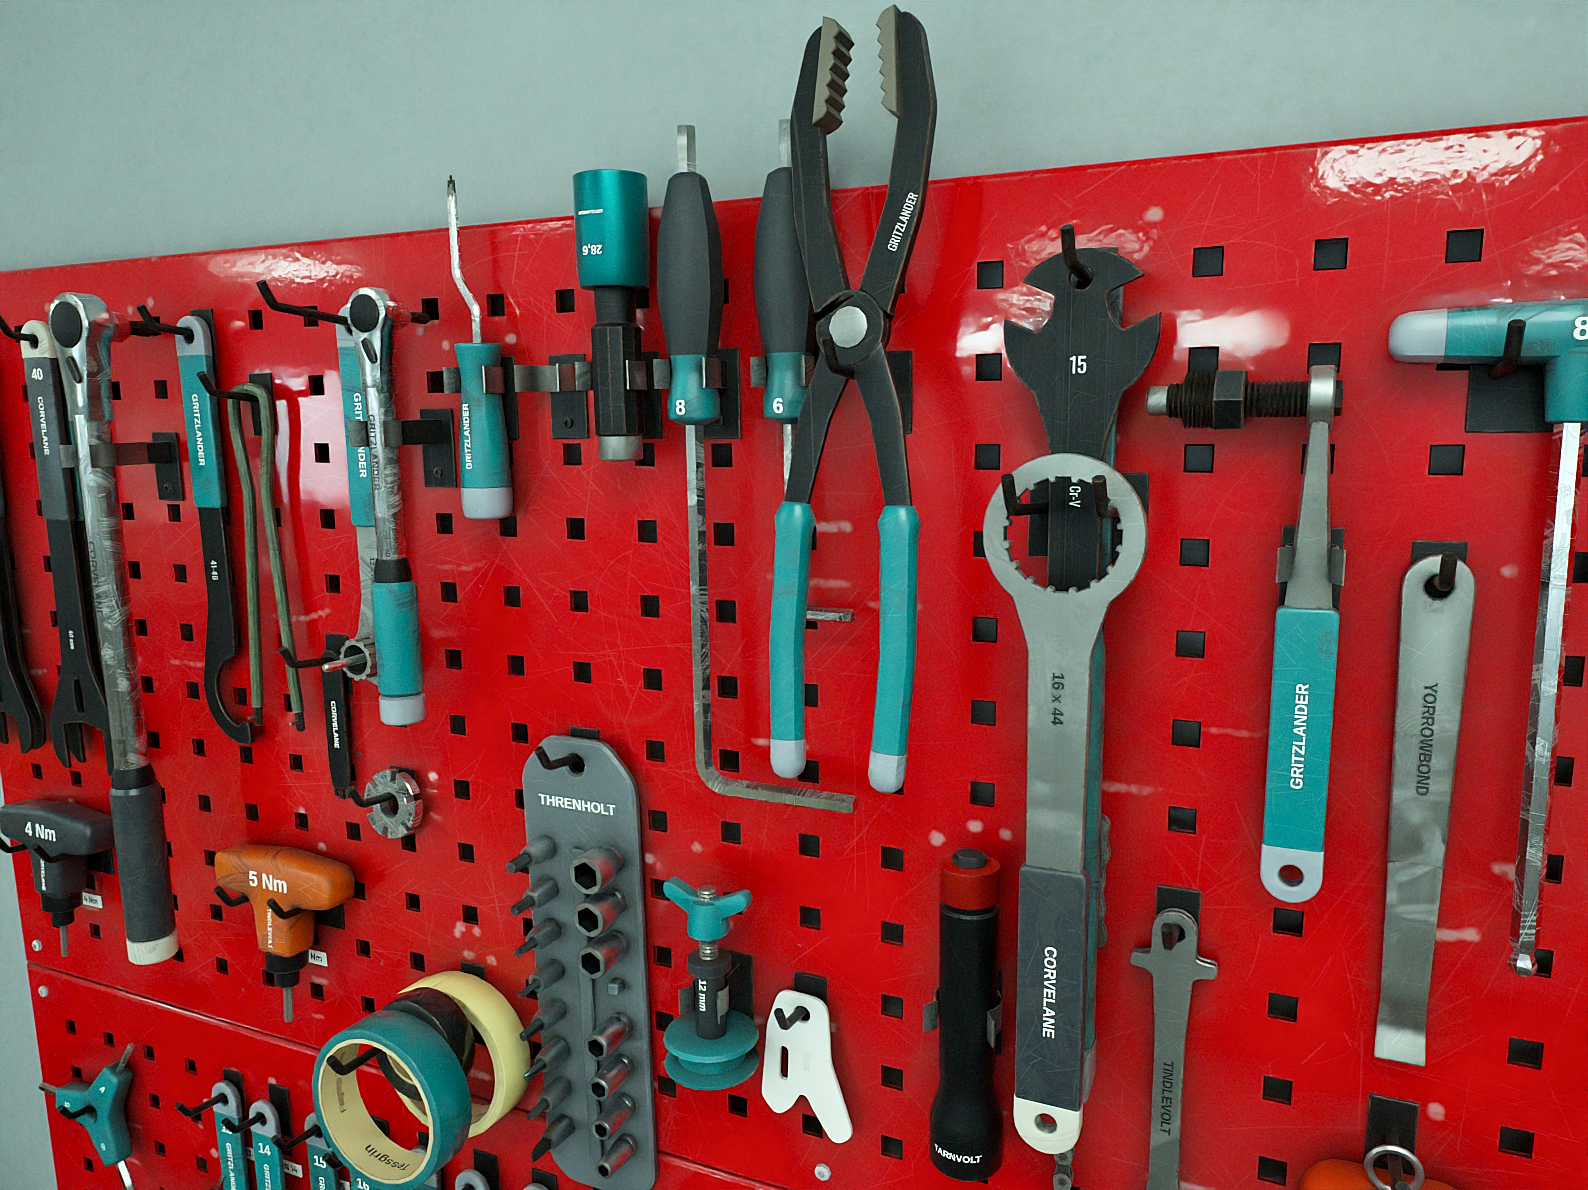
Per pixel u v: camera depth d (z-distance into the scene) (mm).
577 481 587
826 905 565
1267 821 452
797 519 472
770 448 538
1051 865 459
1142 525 423
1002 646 506
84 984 841
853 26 508
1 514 778
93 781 797
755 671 561
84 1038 851
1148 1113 513
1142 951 491
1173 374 458
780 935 579
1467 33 415
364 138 631
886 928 574
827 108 454
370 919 703
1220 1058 495
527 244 577
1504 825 435
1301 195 429
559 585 602
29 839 790
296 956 702
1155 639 478
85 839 765
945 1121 518
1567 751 422
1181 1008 486
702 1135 621
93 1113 833
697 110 546
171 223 704
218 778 741
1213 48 450
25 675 795
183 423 702
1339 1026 472
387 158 627
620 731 601
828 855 560
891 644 457
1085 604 436
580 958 592
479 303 595
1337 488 440
